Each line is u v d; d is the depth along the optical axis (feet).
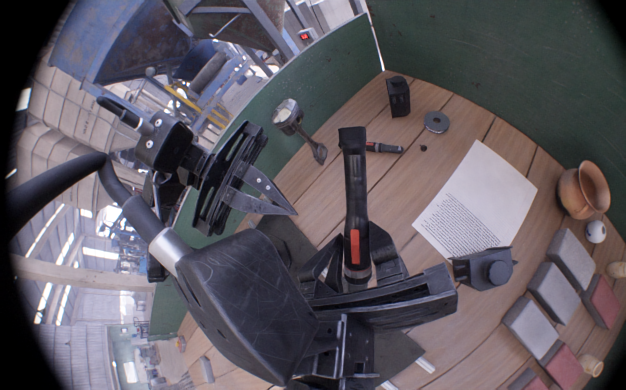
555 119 0.616
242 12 1.395
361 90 2.363
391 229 1.580
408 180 1.648
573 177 0.512
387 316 0.264
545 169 0.907
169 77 4.951
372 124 2.056
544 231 0.811
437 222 1.399
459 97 1.616
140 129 0.191
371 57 2.023
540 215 0.871
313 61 1.621
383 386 0.977
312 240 1.909
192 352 2.401
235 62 4.643
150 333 2.092
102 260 21.479
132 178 11.702
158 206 0.463
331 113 2.410
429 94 1.825
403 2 0.968
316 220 1.968
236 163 0.541
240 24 1.818
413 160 1.684
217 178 0.534
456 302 0.213
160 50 2.911
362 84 2.342
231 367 1.786
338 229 1.817
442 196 1.444
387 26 1.442
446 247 1.294
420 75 1.875
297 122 1.467
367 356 0.231
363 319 0.262
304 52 1.469
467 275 0.871
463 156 1.440
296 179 2.305
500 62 0.793
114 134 7.708
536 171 0.971
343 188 1.946
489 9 0.456
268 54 3.309
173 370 7.496
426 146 1.593
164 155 0.274
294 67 1.549
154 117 0.223
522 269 0.855
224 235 2.509
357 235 0.533
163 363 9.328
